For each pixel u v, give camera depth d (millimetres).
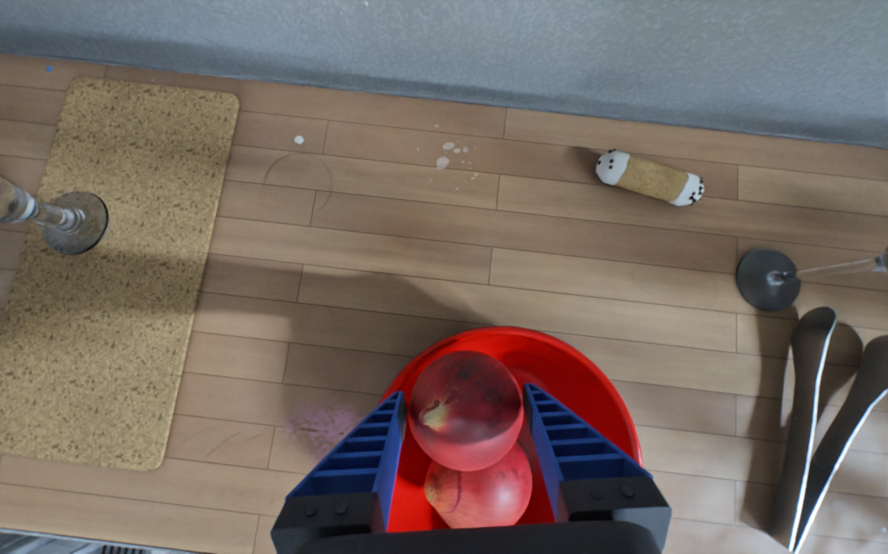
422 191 316
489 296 304
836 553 278
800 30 256
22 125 323
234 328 299
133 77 329
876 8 234
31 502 280
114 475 283
